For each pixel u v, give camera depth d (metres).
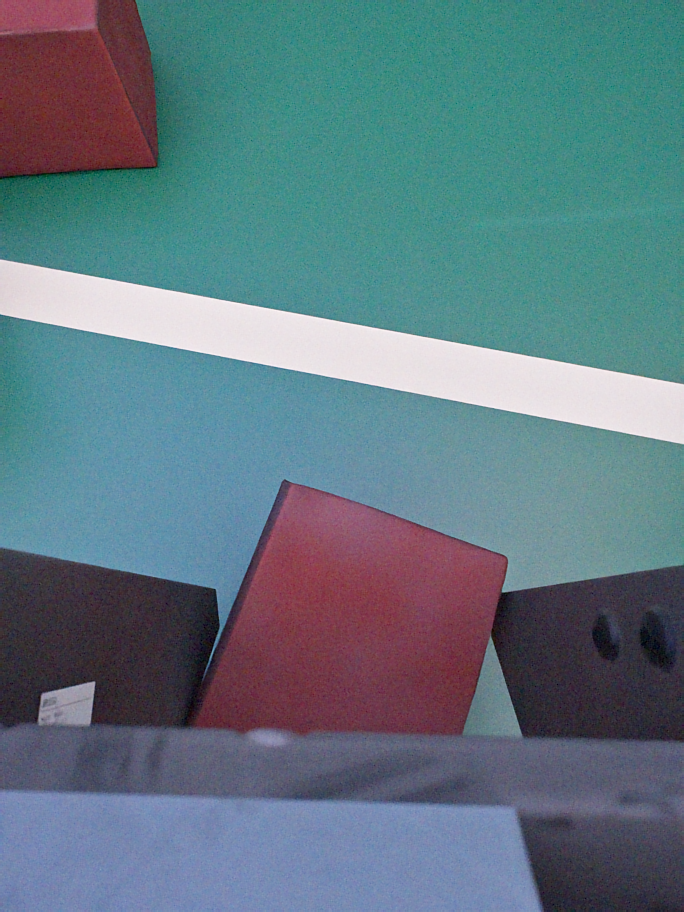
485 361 0.186
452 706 0.113
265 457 0.179
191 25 0.224
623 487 0.175
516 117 0.210
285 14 0.224
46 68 0.168
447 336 0.189
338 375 0.186
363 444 0.180
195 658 0.121
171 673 0.105
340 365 0.187
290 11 0.225
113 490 0.178
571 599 0.088
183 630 0.112
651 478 0.176
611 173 0.204
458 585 0.119
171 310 0.193
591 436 0.179
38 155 0.197
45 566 0.062
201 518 0.175
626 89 0.213
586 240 0.197
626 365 0.185
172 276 0.196
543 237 0.198
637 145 0.206
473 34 0.220
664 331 0.188
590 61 0.216
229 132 0.211
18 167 0.201
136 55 0.194
